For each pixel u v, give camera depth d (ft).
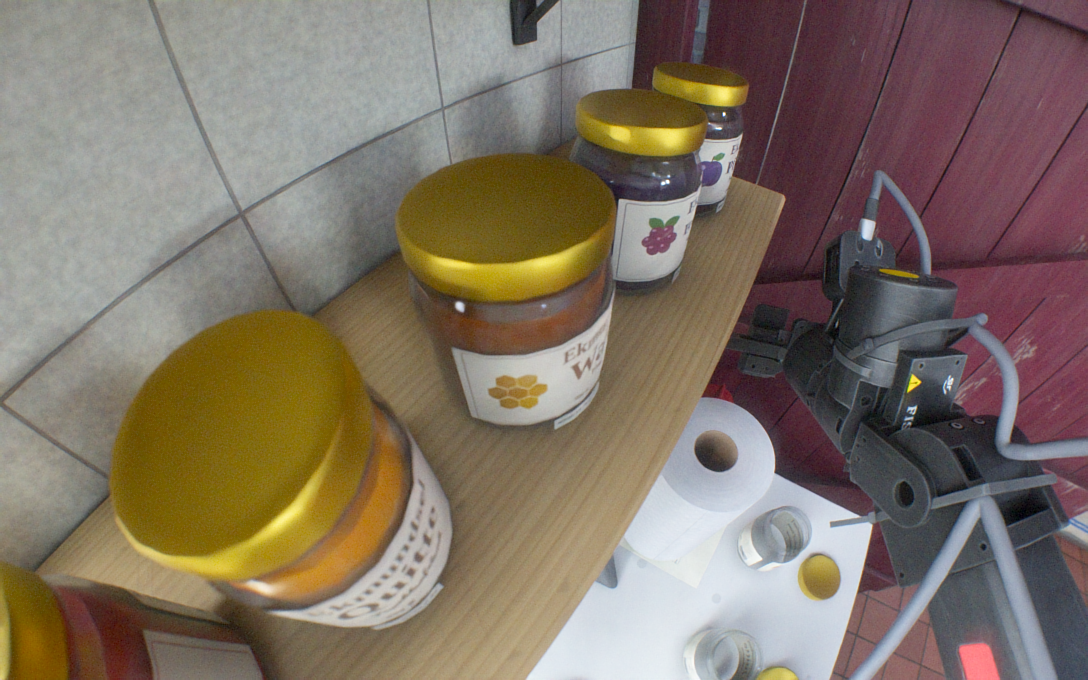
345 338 0.747
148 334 0.520
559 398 0.543
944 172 1.174
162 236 0.489
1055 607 0.248
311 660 0.385
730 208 1.026
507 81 0.976
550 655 1.394
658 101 0.647
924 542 0.415
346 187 0.749
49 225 0.339
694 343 0.719
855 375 0.615
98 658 0.179
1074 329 1.049
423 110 0.813
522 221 0.425
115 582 0.407
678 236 0.704
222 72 0.457
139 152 0.410
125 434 0.231
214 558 0.182
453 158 0.957
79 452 0.453
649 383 0.665
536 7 0.879
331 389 0.262
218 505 0.204
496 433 0.612
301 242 0.717
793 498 1.779
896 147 1.241
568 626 1.474
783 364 0.961
